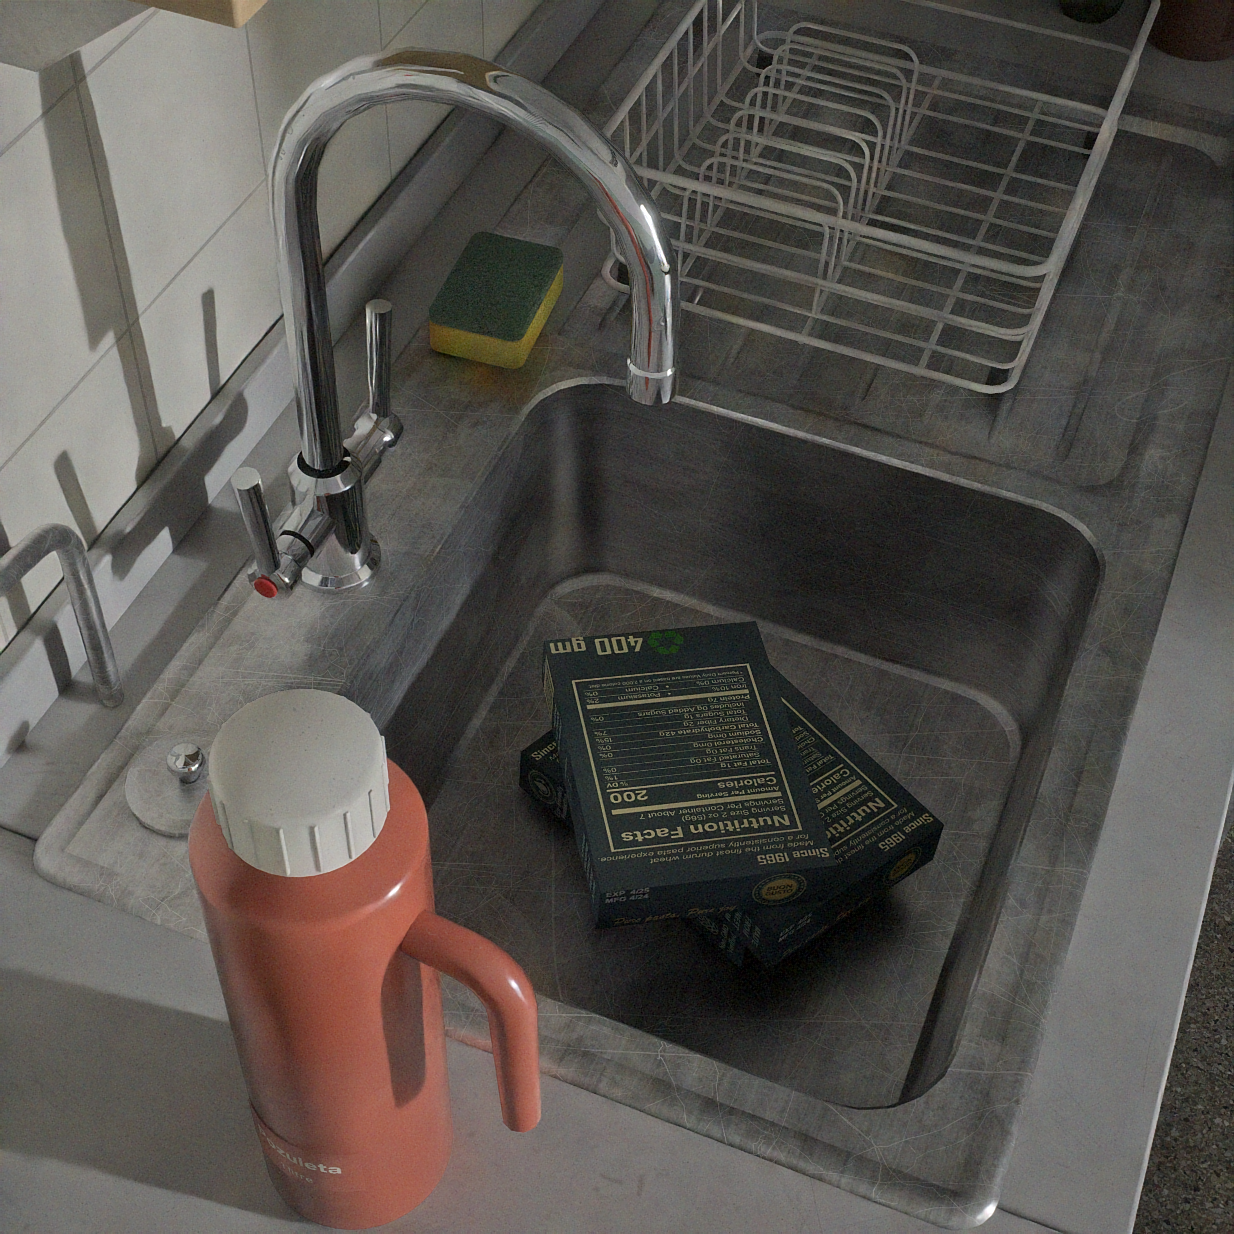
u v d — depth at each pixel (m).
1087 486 1.161
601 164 0.803
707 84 1.441
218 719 1.011
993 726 1.245
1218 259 1.310
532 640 1.283
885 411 1.203
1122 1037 0.902
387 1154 0.777
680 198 1.346
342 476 1.024
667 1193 0.842
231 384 1.121
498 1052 0.697
